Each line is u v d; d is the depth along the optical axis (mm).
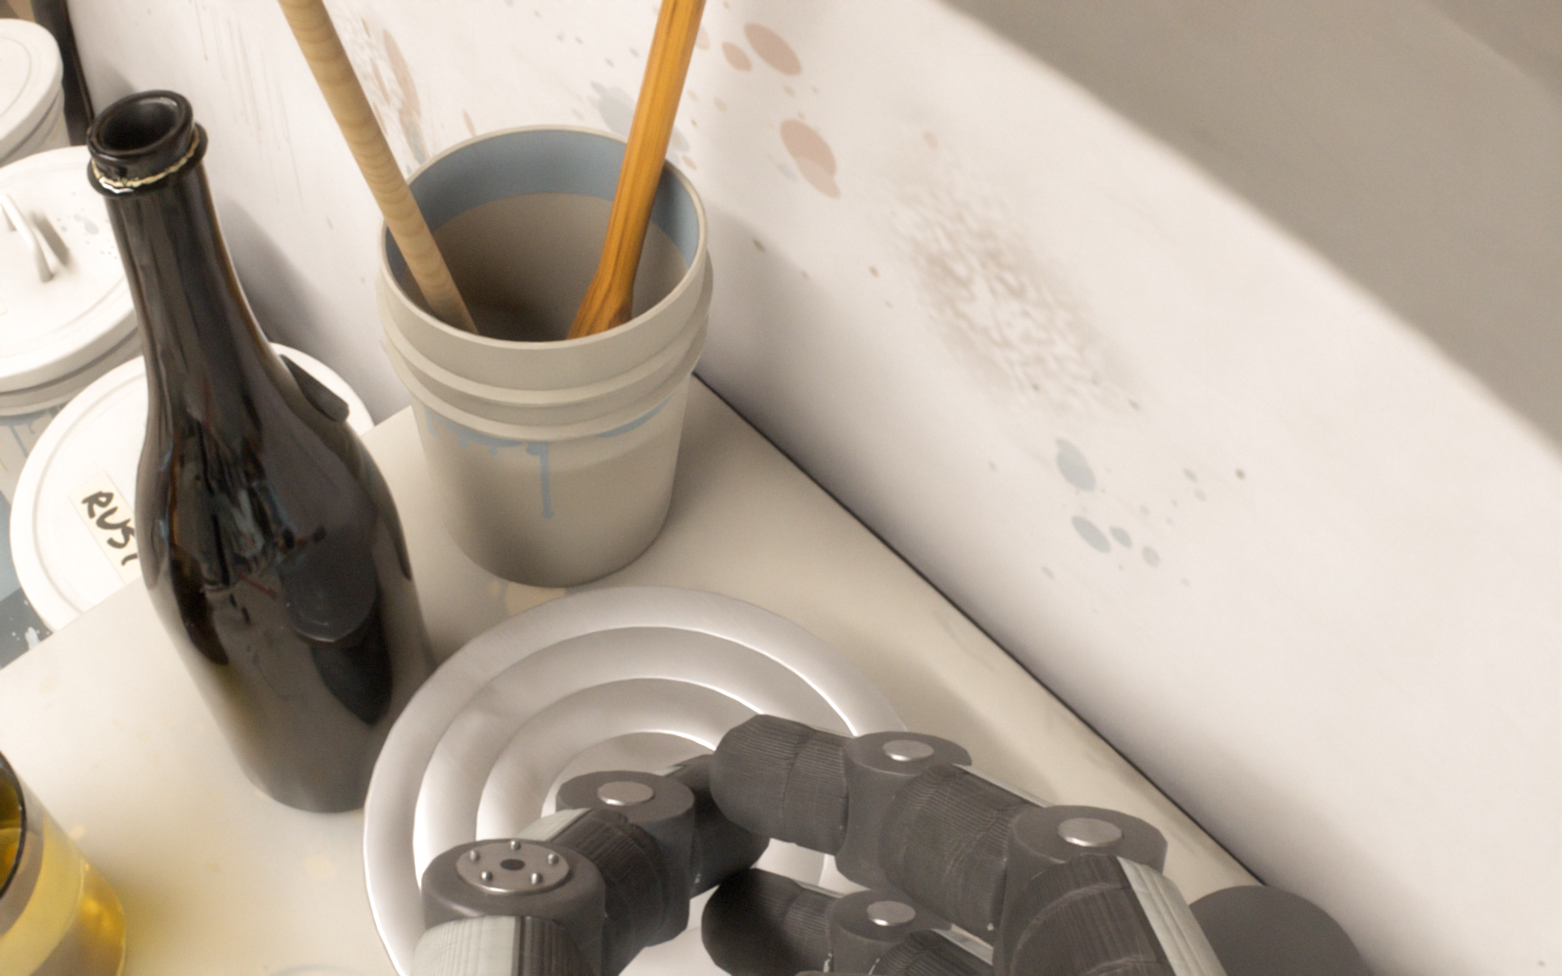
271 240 1122
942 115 453
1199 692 513
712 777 236
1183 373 433
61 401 918
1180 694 523
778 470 632
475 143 512
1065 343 469
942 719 563
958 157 459
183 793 511
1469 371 344
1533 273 311
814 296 569
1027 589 566
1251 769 512
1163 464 464
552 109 647
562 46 609
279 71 902
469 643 456
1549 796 392
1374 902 492
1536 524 350
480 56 672
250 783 517
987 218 465
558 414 481
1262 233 378
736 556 602
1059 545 533
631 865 213
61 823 496
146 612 558
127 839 496
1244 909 435
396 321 478
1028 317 477
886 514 618
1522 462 344
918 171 478
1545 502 344
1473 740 410
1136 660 534
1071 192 428
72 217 963
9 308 904
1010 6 403
